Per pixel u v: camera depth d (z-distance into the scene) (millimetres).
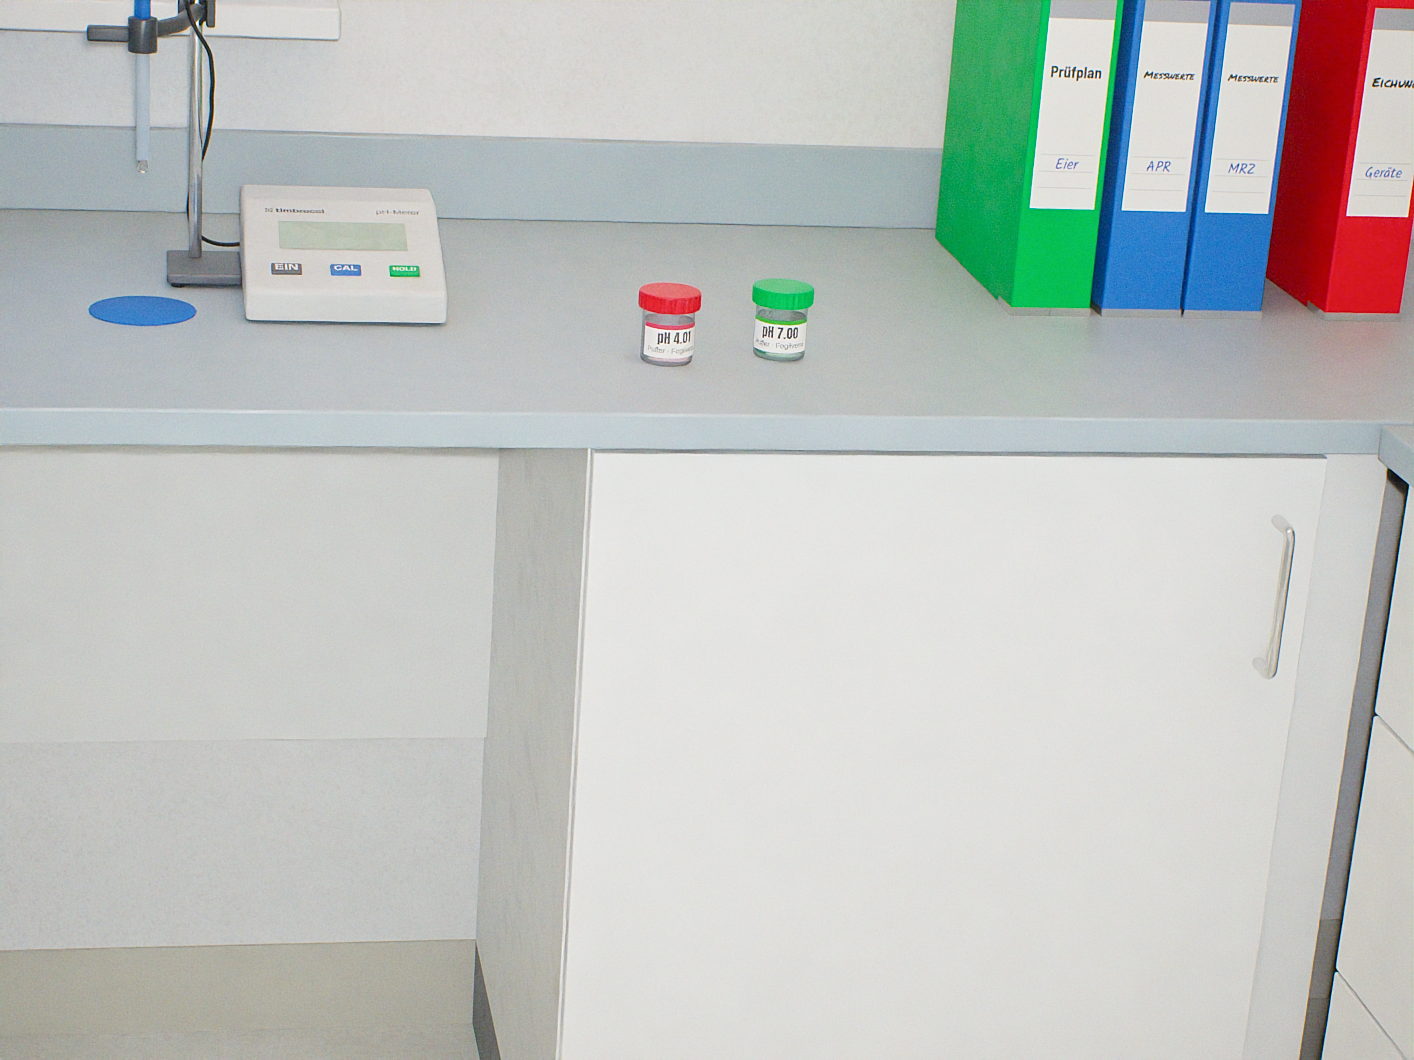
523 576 2739
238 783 3043
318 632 2969
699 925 2469
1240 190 2645
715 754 2417
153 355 2355
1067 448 2365
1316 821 2561
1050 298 2649
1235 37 2595
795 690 2410
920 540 2383
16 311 2450
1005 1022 2555
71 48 2758
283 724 2996
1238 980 2582
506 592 2874
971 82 2776
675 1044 2505
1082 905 2528
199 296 2531
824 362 2463
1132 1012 2574
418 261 2514
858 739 2435
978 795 2473
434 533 2954
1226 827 2526
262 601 2947
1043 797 2485
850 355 2488
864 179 2917
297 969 3123
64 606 2913
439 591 2977
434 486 2937
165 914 3079
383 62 2813
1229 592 2449
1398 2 2610
